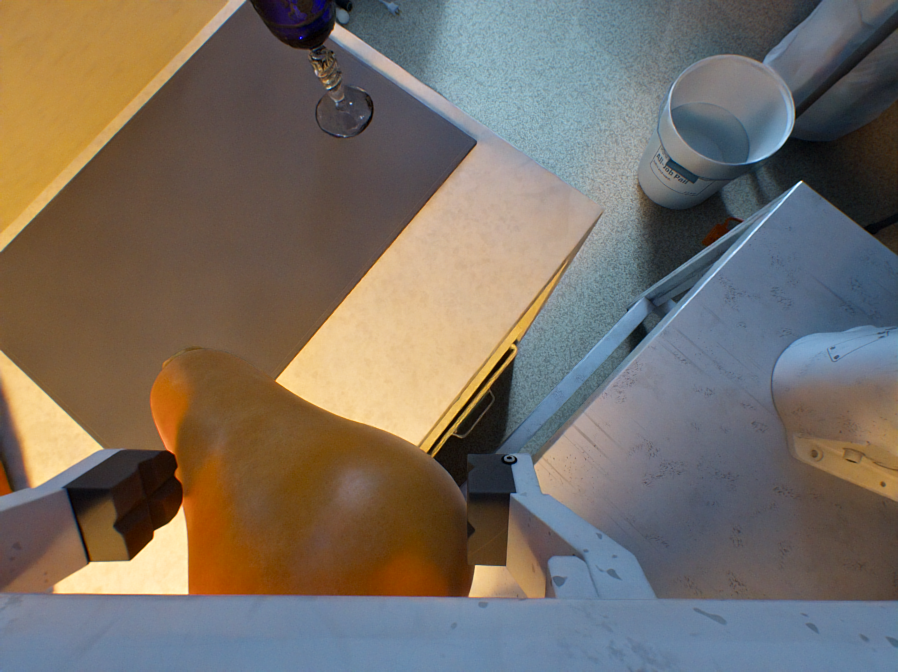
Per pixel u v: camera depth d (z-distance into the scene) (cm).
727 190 113.5
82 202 33.8
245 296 32.1
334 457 9.0
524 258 32.2
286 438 9.6
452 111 34.4
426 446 67.1
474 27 124.3
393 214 32.7
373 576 7.7
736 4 122.4
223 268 32.5
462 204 33.1
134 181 34.0
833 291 50.2
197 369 12.0
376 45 124.6
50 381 31.5
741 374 49.0
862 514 46.2
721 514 46.7
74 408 31.2
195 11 38.9
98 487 7.8
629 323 94.7
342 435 9.8
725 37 120.8
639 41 121.6
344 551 7.6
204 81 35.2
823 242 51.2
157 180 33.9
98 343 31.9
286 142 34.0
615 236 112.5
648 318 108.7
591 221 32.5
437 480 9.6
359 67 34.9
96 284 32.7
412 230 32.9
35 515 7.4
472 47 123.3
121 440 30.6
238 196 33.4
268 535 7.7
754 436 47.9
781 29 120.6
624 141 116.8
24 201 37.5
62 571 7.9
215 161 34.0
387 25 125.5
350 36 35.9
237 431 10.1
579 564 6.0
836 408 41.5
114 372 31.5
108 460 8.7
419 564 8.1
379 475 8.8
